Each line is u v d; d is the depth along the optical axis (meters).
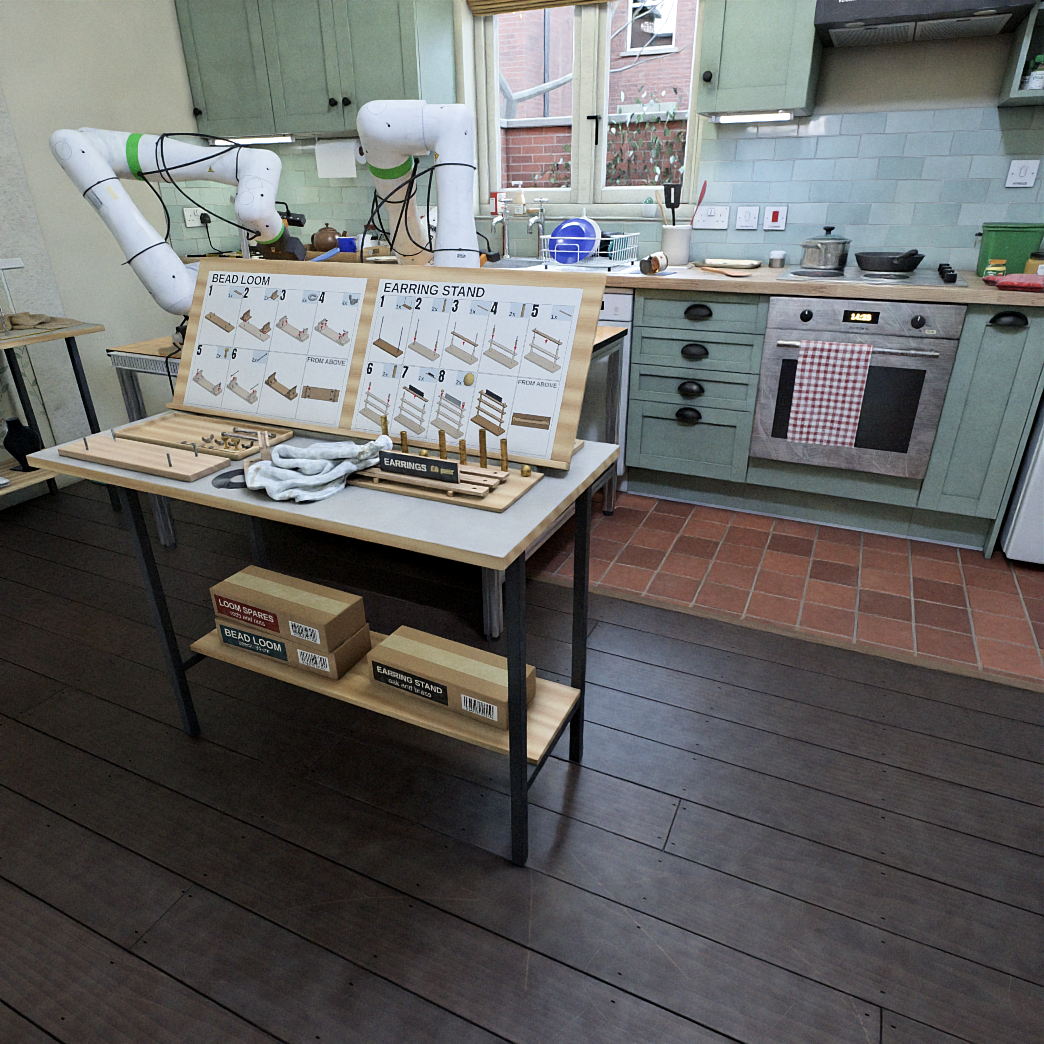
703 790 1.558
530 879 1.361
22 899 1.330
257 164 1.991
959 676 1.915
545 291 1.233
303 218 2.192
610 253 2.975
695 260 3.074
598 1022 1.126
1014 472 2.375
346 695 1.528
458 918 1.290
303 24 3.081
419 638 1.590
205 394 1.516
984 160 2.533
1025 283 2.135
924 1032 1.109
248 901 1.324
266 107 3.307
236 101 3.371
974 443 2.398
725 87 2.516
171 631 1.616
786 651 2.024
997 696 1.838
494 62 3.234
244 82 3.313
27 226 2.889
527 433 1.225
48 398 3.084
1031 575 2.407
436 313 1.313
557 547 2.624
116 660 2.010
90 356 3.227
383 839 1.448
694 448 2.821
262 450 1.173
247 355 1.480
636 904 1.312
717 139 2.859
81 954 1.233
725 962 1.212
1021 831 1.453
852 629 2.122
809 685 1.885
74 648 2.064
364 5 2.938
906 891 1.331
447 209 1.810
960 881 1.349
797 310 2.421
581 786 1.572
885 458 2.489
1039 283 2.114
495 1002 1.155
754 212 2.897
